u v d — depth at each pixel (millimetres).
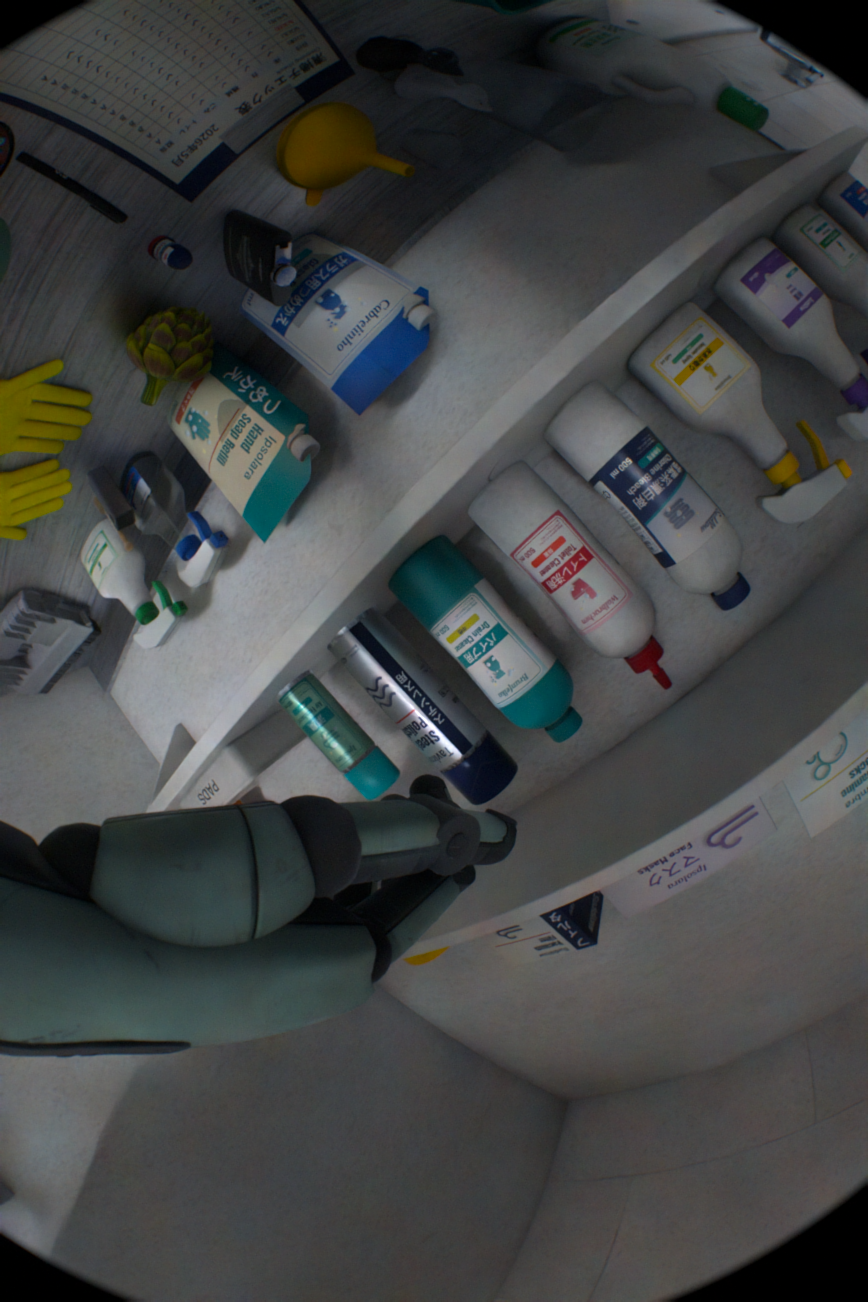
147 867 56
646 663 341
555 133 265
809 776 268
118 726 789
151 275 288
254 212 292
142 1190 169
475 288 391
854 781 246
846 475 227
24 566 468
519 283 372
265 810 77
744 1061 473
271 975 58
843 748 248
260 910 62
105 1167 174
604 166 271
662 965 516
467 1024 718
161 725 770
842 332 232
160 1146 266
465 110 248
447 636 366
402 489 489
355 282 356
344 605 338
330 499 524
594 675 463
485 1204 365
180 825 65
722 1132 318
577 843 364
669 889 334
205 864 61
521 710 356
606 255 325
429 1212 323
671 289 194
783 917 419
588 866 321
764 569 362
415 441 468
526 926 404
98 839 58
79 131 90
